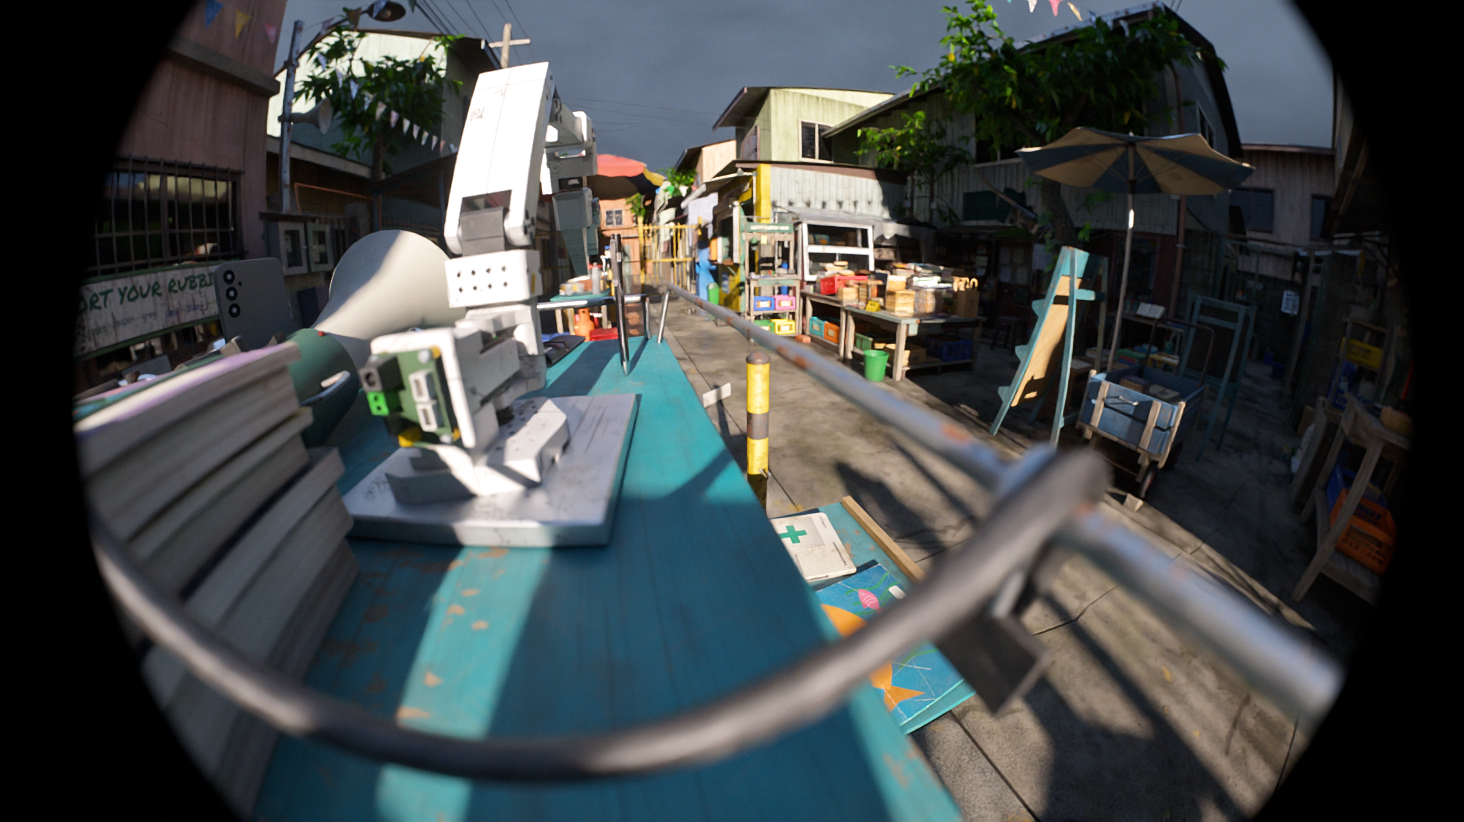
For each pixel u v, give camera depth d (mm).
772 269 5838
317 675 61
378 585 106
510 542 140
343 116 2617
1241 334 1342
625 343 364
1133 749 419
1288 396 2423
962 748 598
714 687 92
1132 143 1444
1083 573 1040
